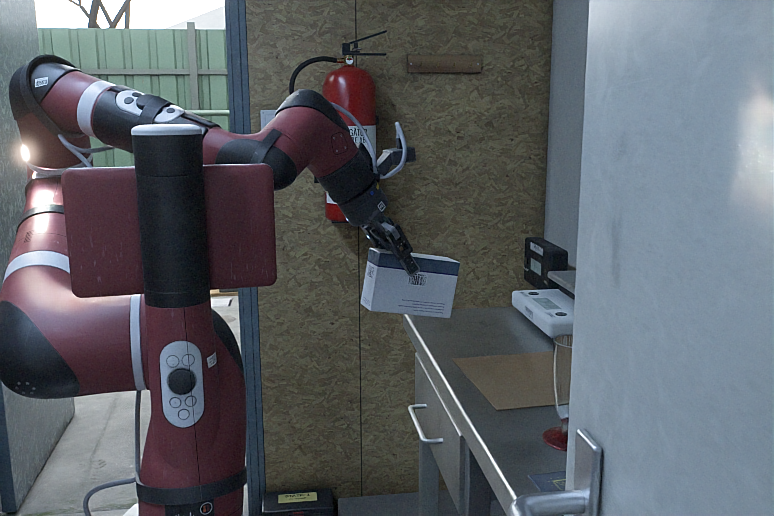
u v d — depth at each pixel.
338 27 2.102
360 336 2.300
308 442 2.347
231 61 2.080
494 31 2.167
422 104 2.180
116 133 1.078
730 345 0.357
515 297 1.572
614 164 0.475
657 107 0.418
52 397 0.948
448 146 2.217
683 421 0.402
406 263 1.216
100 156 5.897
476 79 2.188
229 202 0.934
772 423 0.327
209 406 0.925
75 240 0.899
